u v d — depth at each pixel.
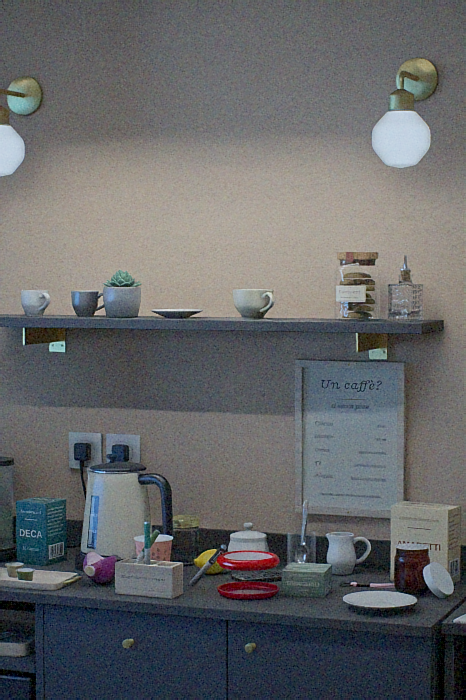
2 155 3.445
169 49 3.479
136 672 3.057
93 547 3.300
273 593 3.052
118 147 3.536
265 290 3.303
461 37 3.246
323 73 3.356
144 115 3.509
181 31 3.467
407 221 3.307
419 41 3.278
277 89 3.395
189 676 3.017
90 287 3.579
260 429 3.450
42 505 3.372
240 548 3.333
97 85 3.546
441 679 2.916
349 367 3.349
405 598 2.984
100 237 3.563
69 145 3.579
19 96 3.578
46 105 3.594
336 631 2.906
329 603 3.010
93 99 3.551
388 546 3.342
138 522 3.308
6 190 3.643
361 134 3.333
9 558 3.463
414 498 3.333
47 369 3.629
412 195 3.301
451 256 3.278
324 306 3.382
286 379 3.422
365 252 3.211
